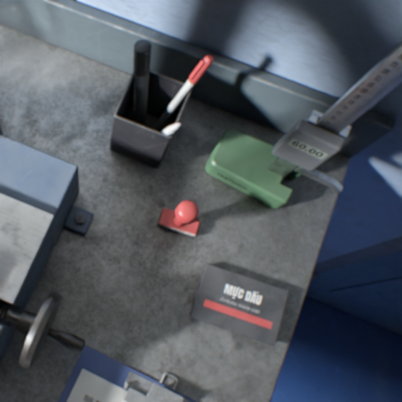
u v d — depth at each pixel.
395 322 1.320
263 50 0.540
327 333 1.426
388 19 0.437
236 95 0.609
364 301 1.249
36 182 0.527
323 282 1.251
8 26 0.677
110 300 0.596
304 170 0.556
